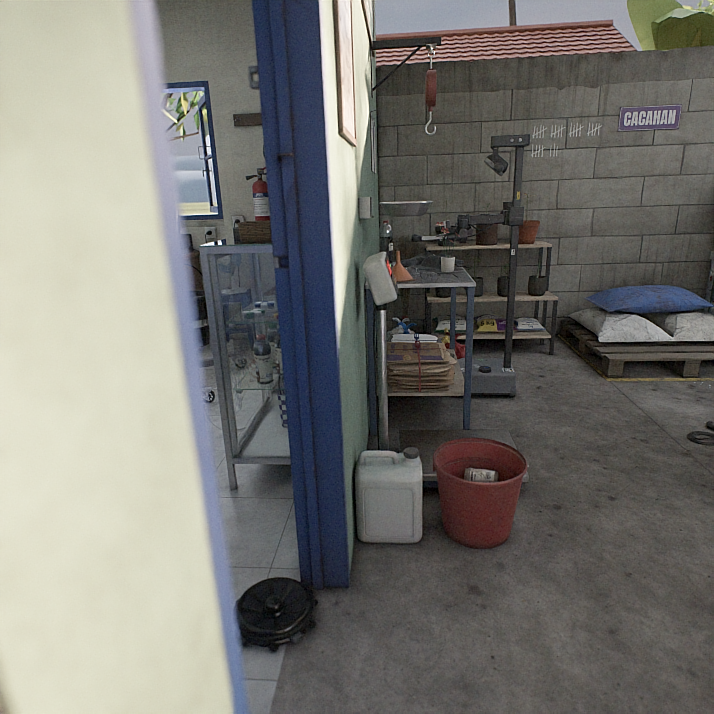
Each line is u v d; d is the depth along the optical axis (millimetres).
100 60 290
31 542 233
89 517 276
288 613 1445
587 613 1448
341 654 1347
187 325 404
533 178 3831
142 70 336
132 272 322
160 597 356
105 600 290
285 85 1145
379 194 3956
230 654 497
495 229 3744
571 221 3904
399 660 1324
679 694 1209
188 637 401
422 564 1662
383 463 1763
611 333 3398
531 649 1342
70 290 262
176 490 382
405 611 1478
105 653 290
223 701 478
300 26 1117
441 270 2580
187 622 400
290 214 1231
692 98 3590
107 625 292
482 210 3931
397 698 1225
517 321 3852
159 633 354
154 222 352
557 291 4074
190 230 4156
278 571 1654
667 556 1657
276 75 1140
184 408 398
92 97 282
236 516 1948
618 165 3759
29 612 231
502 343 3999
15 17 226
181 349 392
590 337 3614
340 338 1426
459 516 1696
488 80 3654
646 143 3699
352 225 1813
